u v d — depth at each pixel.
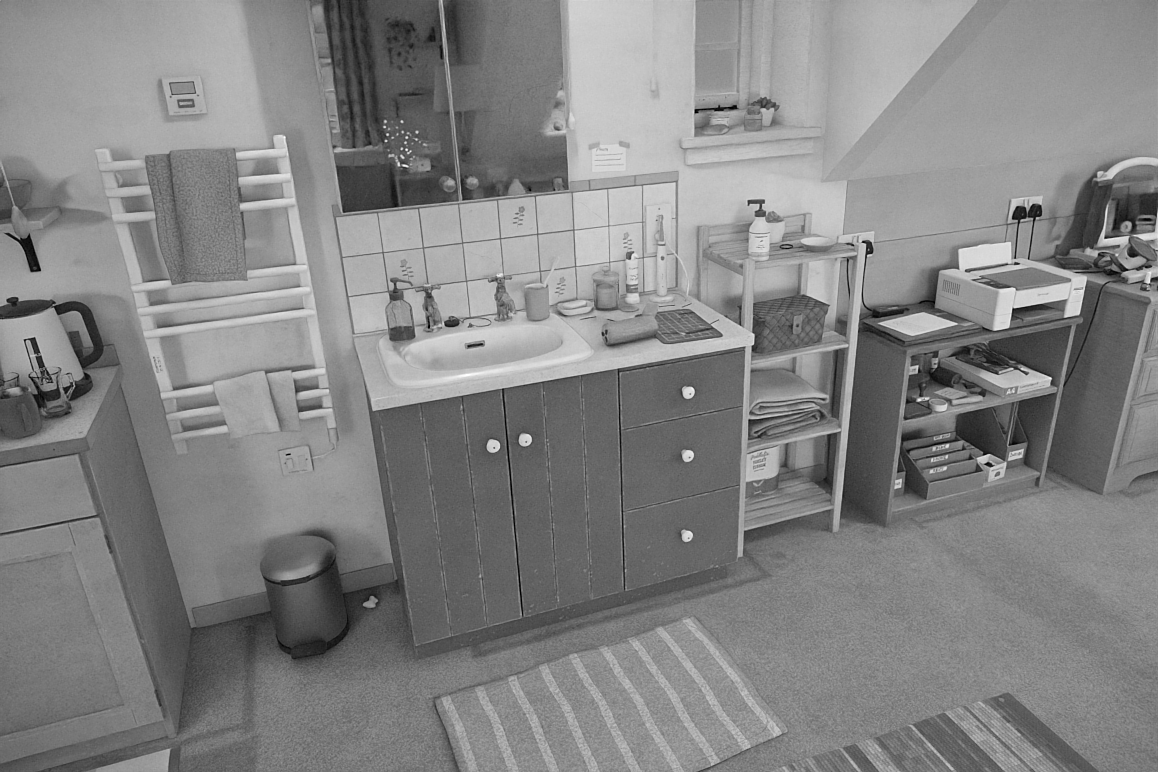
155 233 2.130
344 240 2.290
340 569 2.667
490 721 2.155
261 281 2.262
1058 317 2.832
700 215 2.649
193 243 2.050
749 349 2.494
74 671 1.983
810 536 2.891
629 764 2.010
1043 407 3.045
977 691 2.196
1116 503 3.009
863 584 2.633
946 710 2.140
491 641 2.452
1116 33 2.346
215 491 2.432
